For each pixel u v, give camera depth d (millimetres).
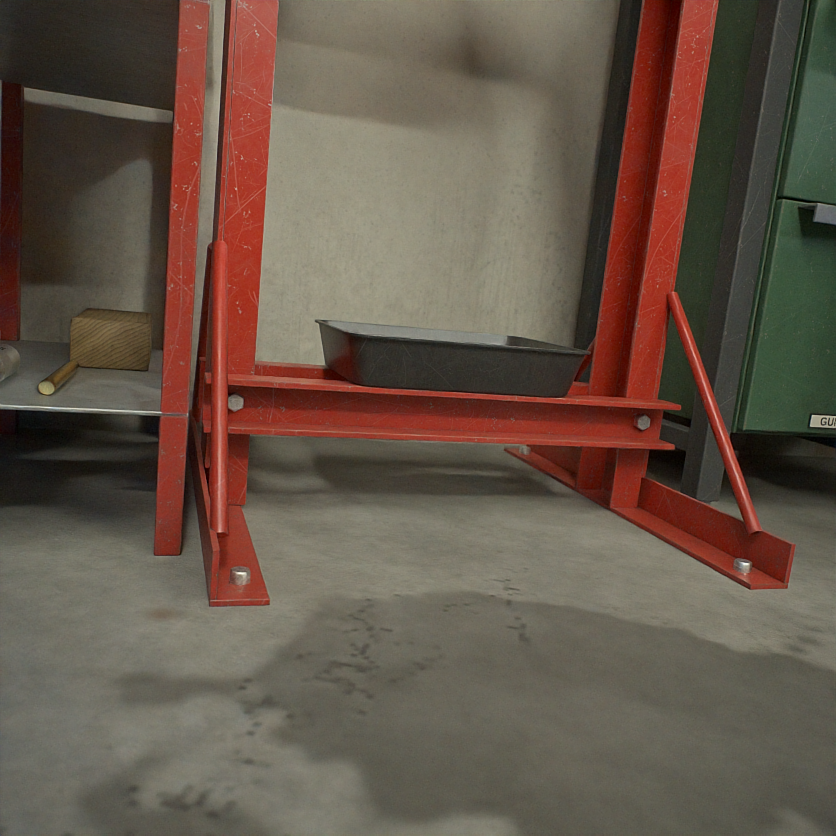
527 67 1348
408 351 879
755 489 1313
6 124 1082
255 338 882
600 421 1029
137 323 954
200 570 722
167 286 702
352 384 893
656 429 1058
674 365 1233
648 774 477
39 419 1217
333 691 535
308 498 990
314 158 1269
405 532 894
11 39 849
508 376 928
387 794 431
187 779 428
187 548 774
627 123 1072
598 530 981
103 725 470
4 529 774
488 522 966
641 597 768
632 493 1077
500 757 476
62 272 1188
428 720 511
